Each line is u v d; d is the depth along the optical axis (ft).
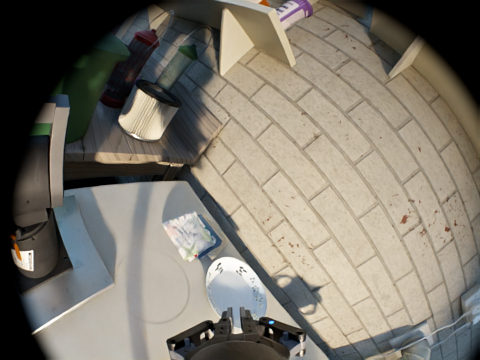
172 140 1.441
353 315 1.442
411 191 1.015
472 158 0.665
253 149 1.425
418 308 1.152
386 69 0.788
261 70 1.181
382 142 1.017
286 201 1.437
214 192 1.684
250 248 1.685
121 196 0.810
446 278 0.986
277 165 1.386
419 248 1.074
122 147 0.874
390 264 1.209
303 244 1.473
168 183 1.213
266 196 1.492
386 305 1.289
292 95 1.169
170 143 1.382
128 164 1.060
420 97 0.749
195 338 0.434
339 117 1.092
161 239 0.899
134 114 0.884
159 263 0.803
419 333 1.142
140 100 0.816
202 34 1.214
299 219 1.433
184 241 0.972
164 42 1.413
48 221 0.244
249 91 1.283
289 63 1.029
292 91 1.158
